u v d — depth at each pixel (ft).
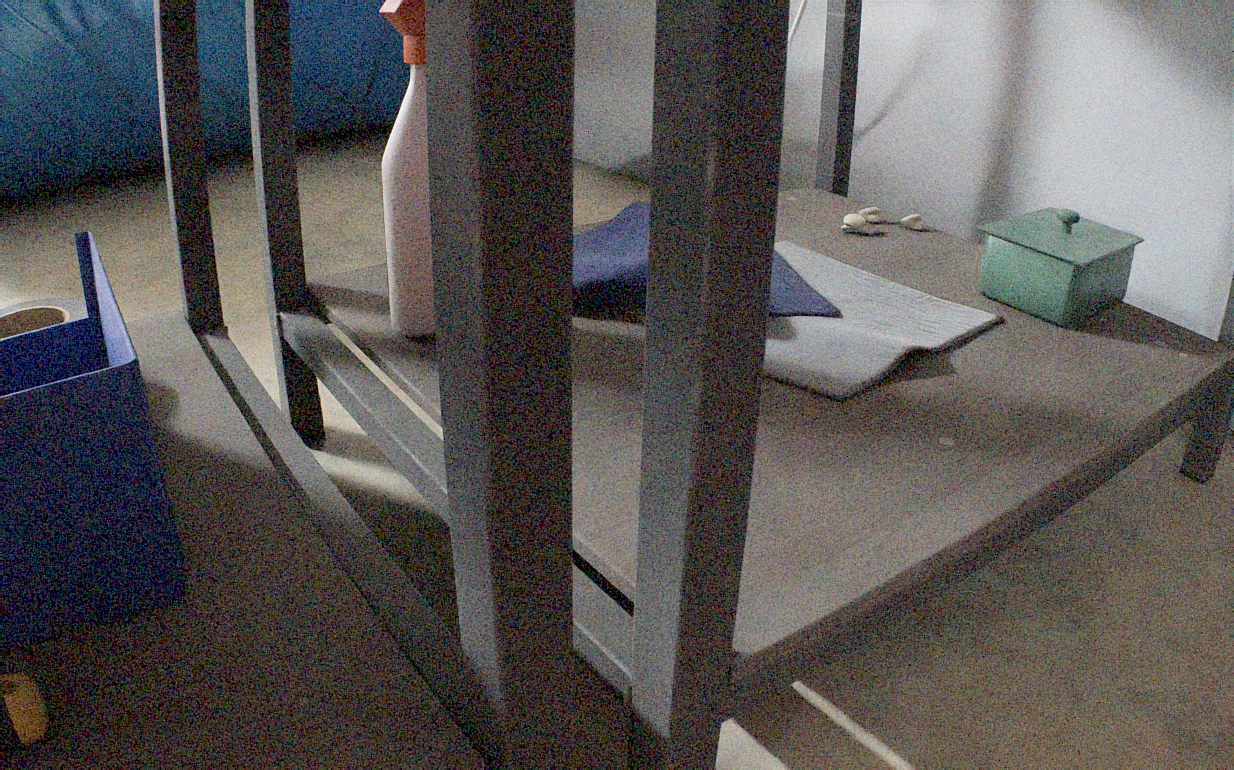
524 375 0.868
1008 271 2.506
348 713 1.160
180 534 1.493
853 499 1.657
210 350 2.260
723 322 0.991
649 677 1.247
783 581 1.446
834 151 3.530
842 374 2.096
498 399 0.861
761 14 0.865
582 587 1.489
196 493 1.609
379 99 6.027
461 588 1.024
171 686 1.166
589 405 1.961
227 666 1.217
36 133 4.570
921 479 1.718
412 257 2.133
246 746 1.086
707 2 0.842
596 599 1.462
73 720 1.076
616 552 1.510
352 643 1.286
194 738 1.085
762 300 1.013
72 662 1.179
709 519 1.101
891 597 1.473
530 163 0.787
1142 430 1.951
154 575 1.285
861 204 3.449
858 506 1.637
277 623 1.311
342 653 1.265
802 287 2.554
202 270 2.323
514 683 1.018
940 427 1.902
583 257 2.623
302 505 1.669
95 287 1.742
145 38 4.533
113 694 1.135
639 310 2.406
